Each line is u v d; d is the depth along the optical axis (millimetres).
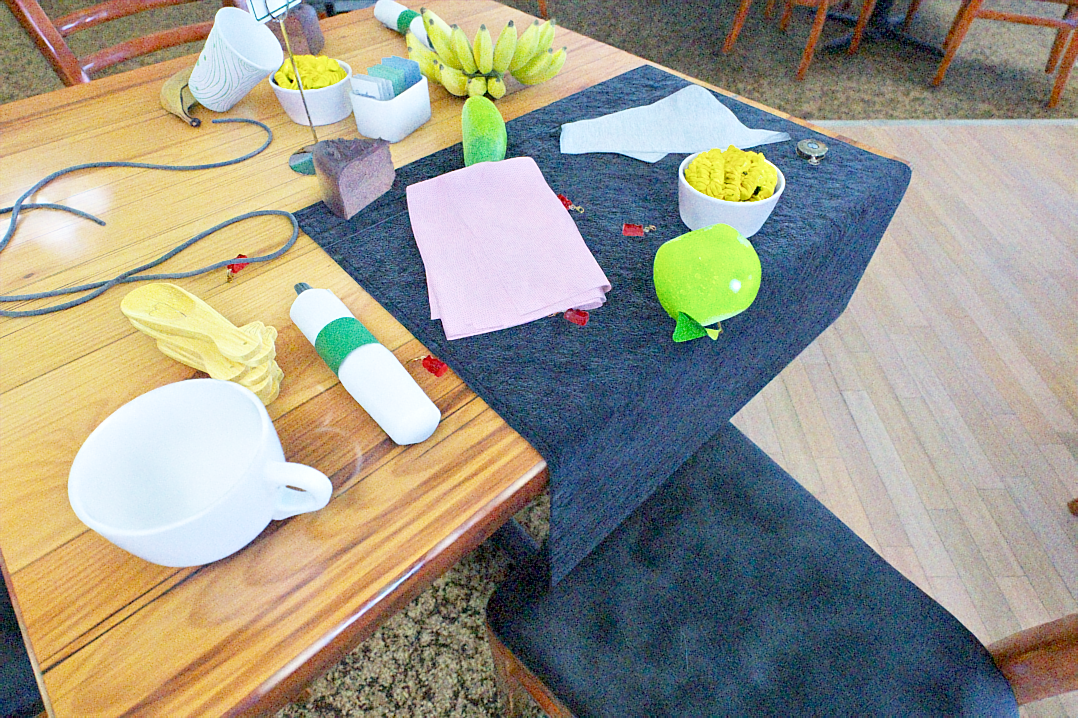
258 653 330
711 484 716
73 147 708
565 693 579
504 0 3323
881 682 571
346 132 734
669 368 473
